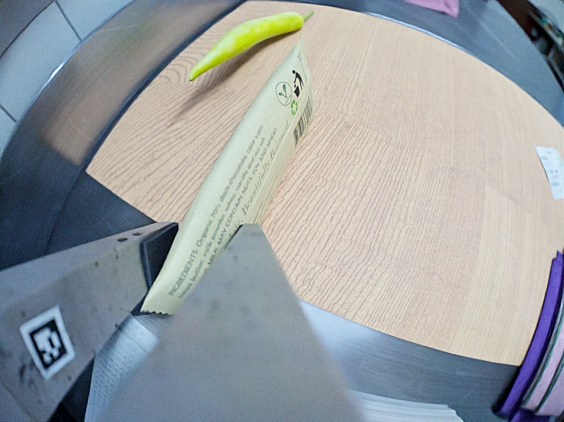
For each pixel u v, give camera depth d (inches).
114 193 6.81
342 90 7.11
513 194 5.15
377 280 5.02
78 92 5.93
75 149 6.89
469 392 3.43
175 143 7.08
